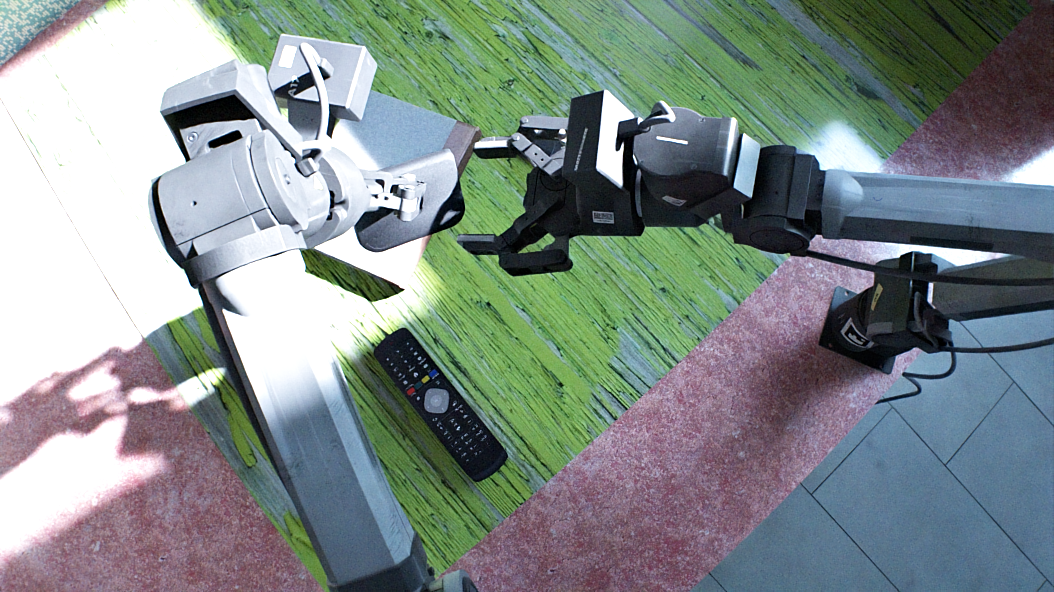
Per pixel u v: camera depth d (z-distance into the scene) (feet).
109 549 2.547
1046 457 5.029
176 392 2.699
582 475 2.570
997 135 2.853
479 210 2.834
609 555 2.494
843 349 2.629
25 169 2.992
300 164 1.423
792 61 2.960
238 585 2.504
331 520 1.156
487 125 2.927
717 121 1.593
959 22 2.997
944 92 2.905
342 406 1.170
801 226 1.662
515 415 2.628
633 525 2.518
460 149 2.814
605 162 1.591
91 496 2.602
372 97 2.890
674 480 2.552
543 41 3.021
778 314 2.691
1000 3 3.021
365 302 2.756
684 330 2.683
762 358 2.651
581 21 3.042
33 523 2.579
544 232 2.025
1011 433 5.093
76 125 3.029
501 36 3.036
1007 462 5.038
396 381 2.601
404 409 2.647
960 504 4.979
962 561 4.870
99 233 2.882
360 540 1.161
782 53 2.972
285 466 1.147
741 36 2.999
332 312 2.751
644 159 1.624
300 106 1.499
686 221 1.830
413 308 2.743
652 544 2.498
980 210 1.477
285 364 1.142
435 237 2.812
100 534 2.563
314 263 2.805
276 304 1.138
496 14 3.067
